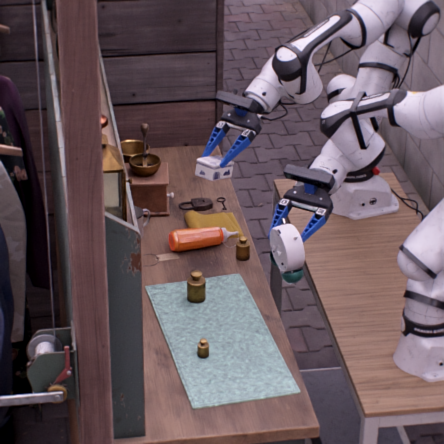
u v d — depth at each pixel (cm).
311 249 372.4
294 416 304.3
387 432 400.2
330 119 314.8
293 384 314.5
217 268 361.7
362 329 337.2
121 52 413.8
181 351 326.0
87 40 236.8
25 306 356.0
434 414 310.1
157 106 425.0
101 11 406.2
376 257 368.9
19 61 411.1
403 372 320.9
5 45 406.5
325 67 717.4
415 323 314.8
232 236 376.5
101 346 269.7
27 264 367.1
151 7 408.2
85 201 252.7
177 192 400.5
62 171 282.4
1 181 317.6
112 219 268.7
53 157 360.4
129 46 413.3
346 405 411.8
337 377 424.8
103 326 267.4
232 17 783.6
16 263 329.9
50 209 436.9
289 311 504.3
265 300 347.7
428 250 298.3
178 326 335.7
